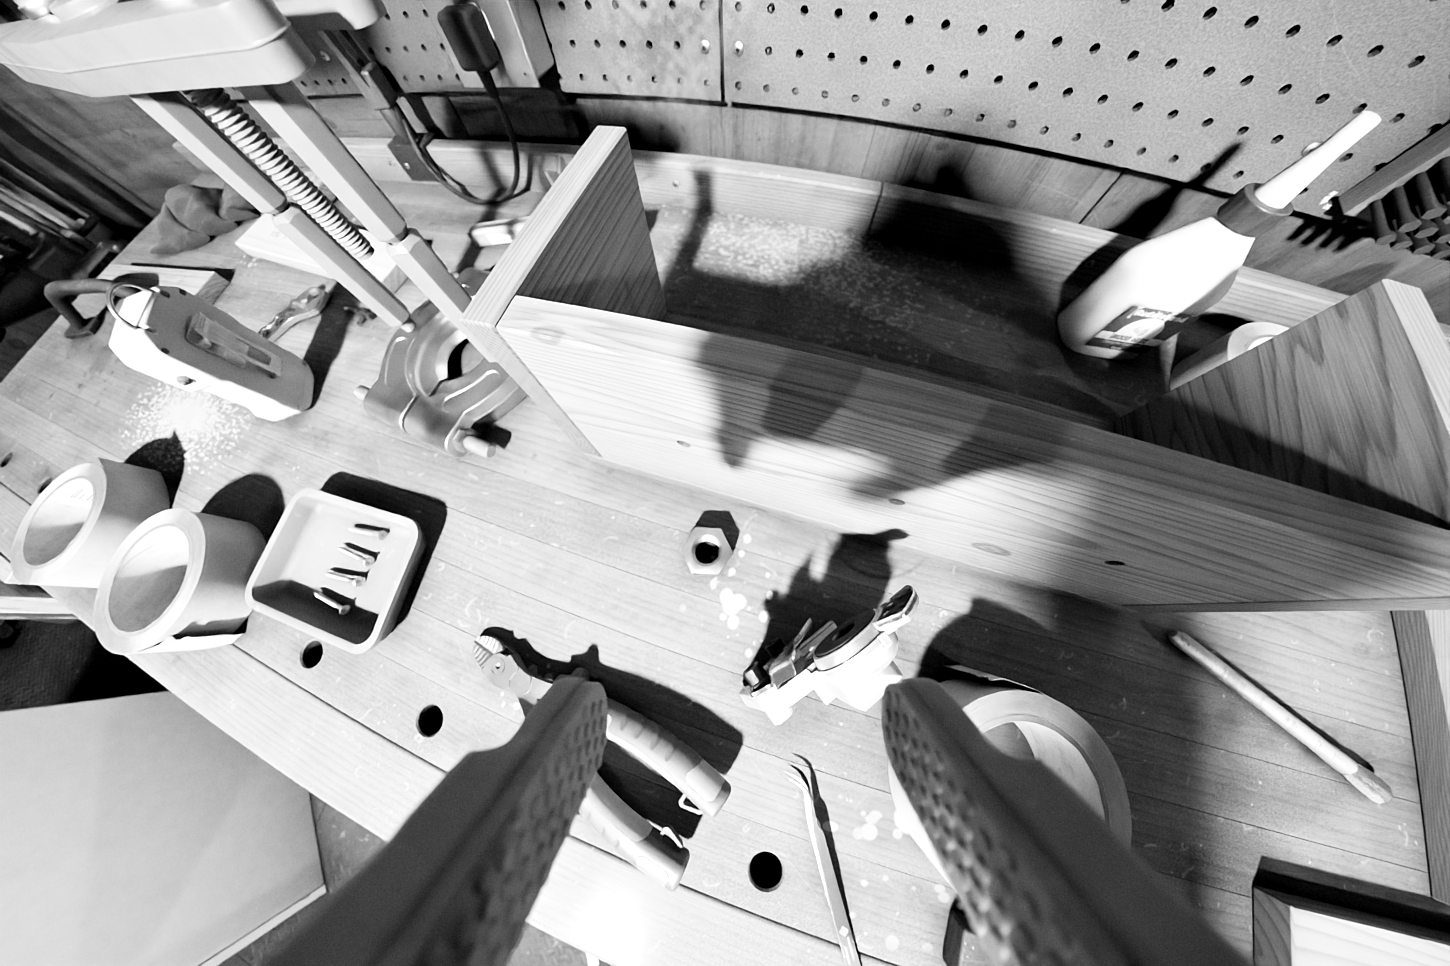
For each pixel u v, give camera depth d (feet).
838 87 0.905
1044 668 0.730
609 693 0.776
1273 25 0.554
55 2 0.318
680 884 0.654
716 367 0.417
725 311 1.090
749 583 0.834
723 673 0.776
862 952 0.595
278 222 0.680
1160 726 0.672
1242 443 0.553
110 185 2.409
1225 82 0.643
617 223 0.664
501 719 0.769
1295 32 0.551
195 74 0.302
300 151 0.445
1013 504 0.464
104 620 0.746
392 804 0.720
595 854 0.676
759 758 0.718
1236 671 0.690
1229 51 0.605
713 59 0.926
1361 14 0.498
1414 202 0.609
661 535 0.883
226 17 0.248
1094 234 0.932
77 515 0.947
